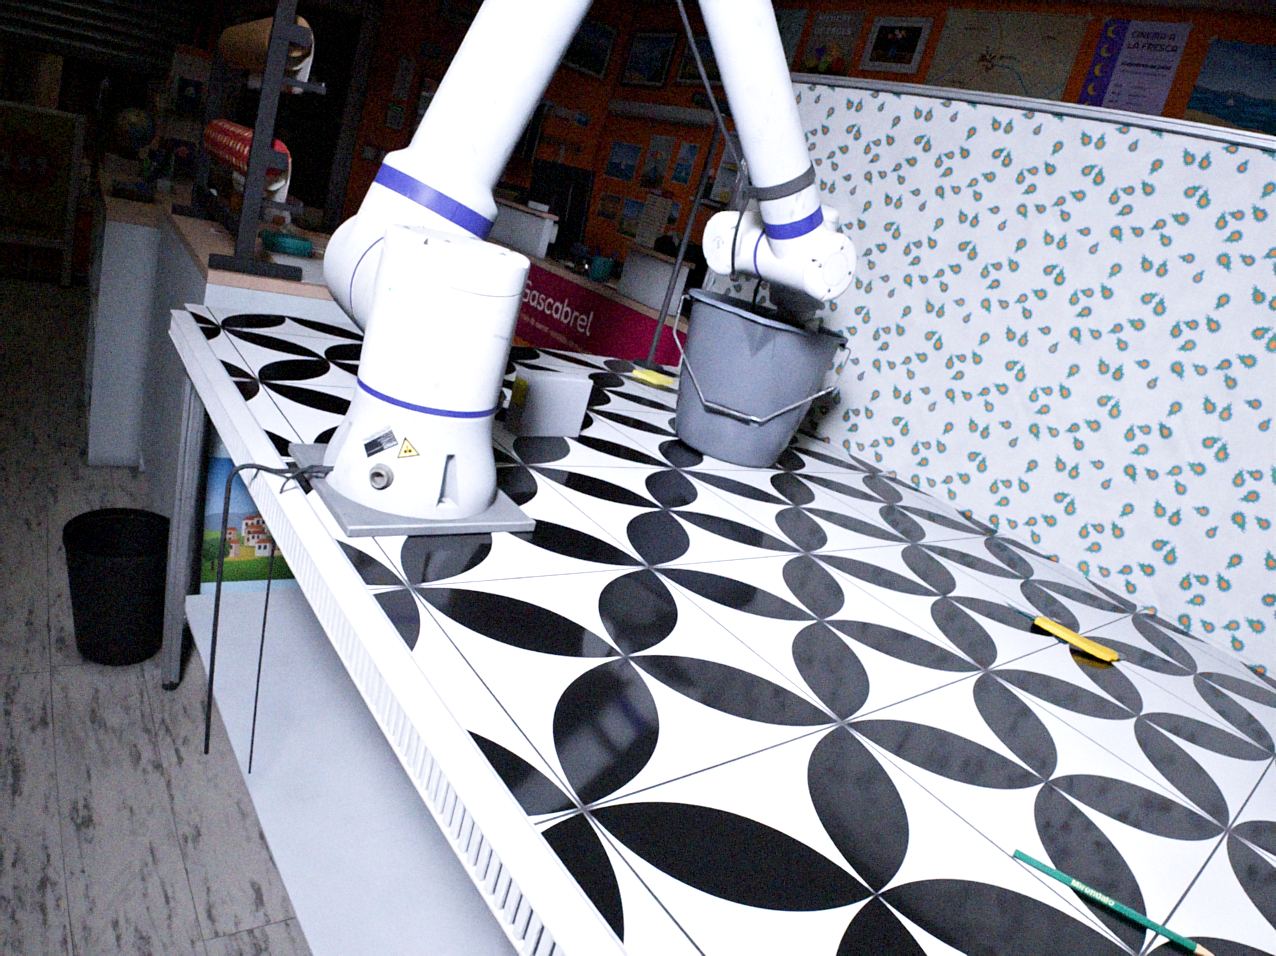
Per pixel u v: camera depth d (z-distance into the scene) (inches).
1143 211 53.25
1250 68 117.17
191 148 133.84
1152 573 53.08
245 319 56.15
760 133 39.40
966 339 63.90
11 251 162.60
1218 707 39.83
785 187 41.13
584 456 48.86
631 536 39.09
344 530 30.59
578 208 136.95
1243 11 116.82
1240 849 26.99
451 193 35.94
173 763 58.53
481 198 37.11
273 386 44.34
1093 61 137.74
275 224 100.08
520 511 36.67
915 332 67.47
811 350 53.10
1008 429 61.25
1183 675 42.97
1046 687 36.19
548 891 17.80
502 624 28.02
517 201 150.91
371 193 36.62
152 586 64.98
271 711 55.21
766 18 36.04
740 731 26.03
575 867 18.58
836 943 18.47
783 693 29.13
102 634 64.20
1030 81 147.50
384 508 32.40
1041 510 59.23
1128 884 23.47
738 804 22.50
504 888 18.42
